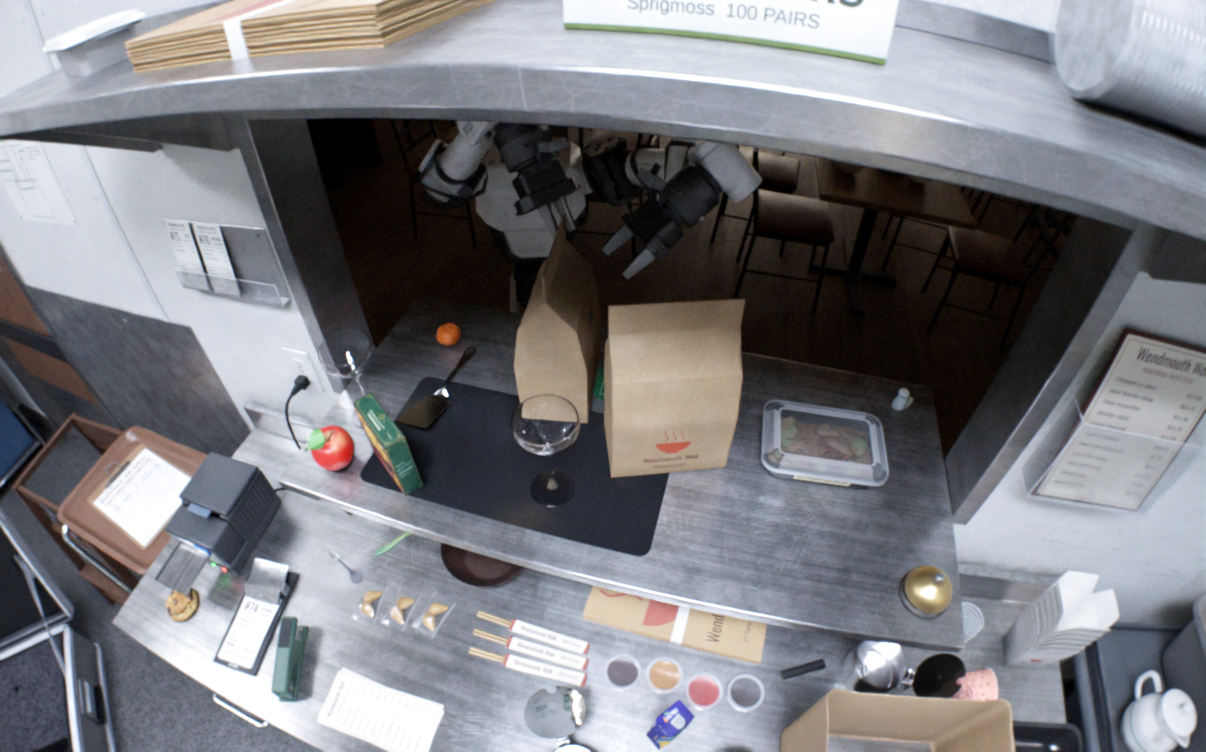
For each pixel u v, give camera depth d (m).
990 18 0.424
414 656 0.944
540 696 0.782
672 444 0.921
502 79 0.323
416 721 0.856
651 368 0.844
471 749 0.828
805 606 0.793
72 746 1.212
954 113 0.270
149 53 0.427
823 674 0.905
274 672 0.860
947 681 0.767
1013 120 0.273
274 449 1.290
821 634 0.960
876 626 0.760
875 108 0.274
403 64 0.333
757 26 0.347
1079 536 0.841
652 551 0.872
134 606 0.965
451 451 1.016
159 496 1.245
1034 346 0.714
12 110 0.455
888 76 0.316
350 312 1.116
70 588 1.786
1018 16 0.421
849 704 0.698
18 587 1.439
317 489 0.955
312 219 0.949
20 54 0.763
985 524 0.888
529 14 0.441
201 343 1.220
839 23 0.328
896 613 0.771
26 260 1.279
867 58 0.336
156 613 0.960
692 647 0.950
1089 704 0.765
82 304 1.311
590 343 1.011
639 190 1.433
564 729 0.786
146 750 1.392
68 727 1.247
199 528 0.989
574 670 0.932
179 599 0.966
